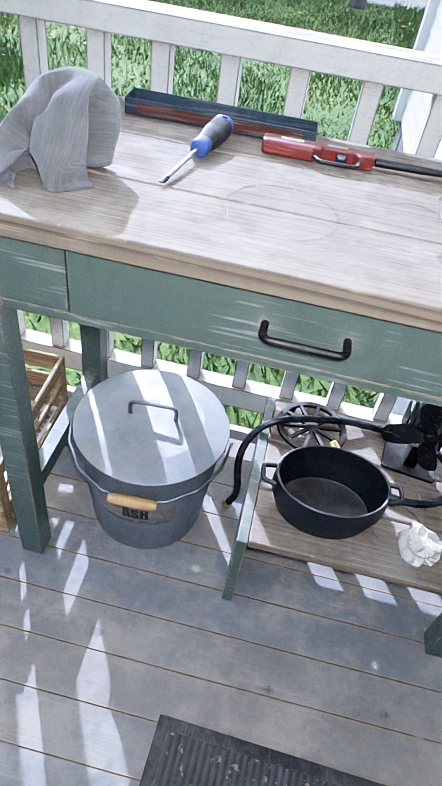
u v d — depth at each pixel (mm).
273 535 1032
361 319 655
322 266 631
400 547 1018
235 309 682
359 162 826
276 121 910
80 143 675
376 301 608
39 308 751
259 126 871
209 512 1314
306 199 748
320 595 1198
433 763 996
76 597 1134
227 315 691
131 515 1117
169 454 1052
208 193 727
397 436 1096
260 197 737
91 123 709
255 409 1430
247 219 689
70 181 696
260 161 821
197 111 874
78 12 911
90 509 1283
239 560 1057
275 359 721
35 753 938
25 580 1147
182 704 1017
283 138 838
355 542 1041
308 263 632
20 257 702
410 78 876
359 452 1201
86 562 1190
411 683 1090
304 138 872
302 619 1156
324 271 623
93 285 703
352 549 1030
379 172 843
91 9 904
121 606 1131
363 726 1026
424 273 646
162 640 1094
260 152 845
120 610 1126
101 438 1063
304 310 663
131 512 1108
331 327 671
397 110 3854
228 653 1090
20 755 934
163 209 683
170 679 1045
